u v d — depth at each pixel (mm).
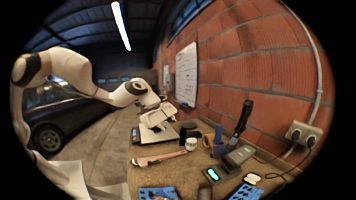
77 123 1253
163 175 231
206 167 266
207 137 404
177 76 1345
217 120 652
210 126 663
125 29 3123
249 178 125
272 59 233
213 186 146
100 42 3757
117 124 2022
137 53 5001
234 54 436
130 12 1899
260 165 178
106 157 864
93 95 270
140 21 2677
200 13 545
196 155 358
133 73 5198
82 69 174
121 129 1799
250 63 355
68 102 1105
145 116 340
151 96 398
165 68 2019
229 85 527
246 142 345
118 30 3089
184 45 1034
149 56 5348
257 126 338
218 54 562
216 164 265
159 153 379
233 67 471
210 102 730
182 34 1026
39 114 406
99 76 4577
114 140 1351
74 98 1299
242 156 168
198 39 734
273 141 225
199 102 885
